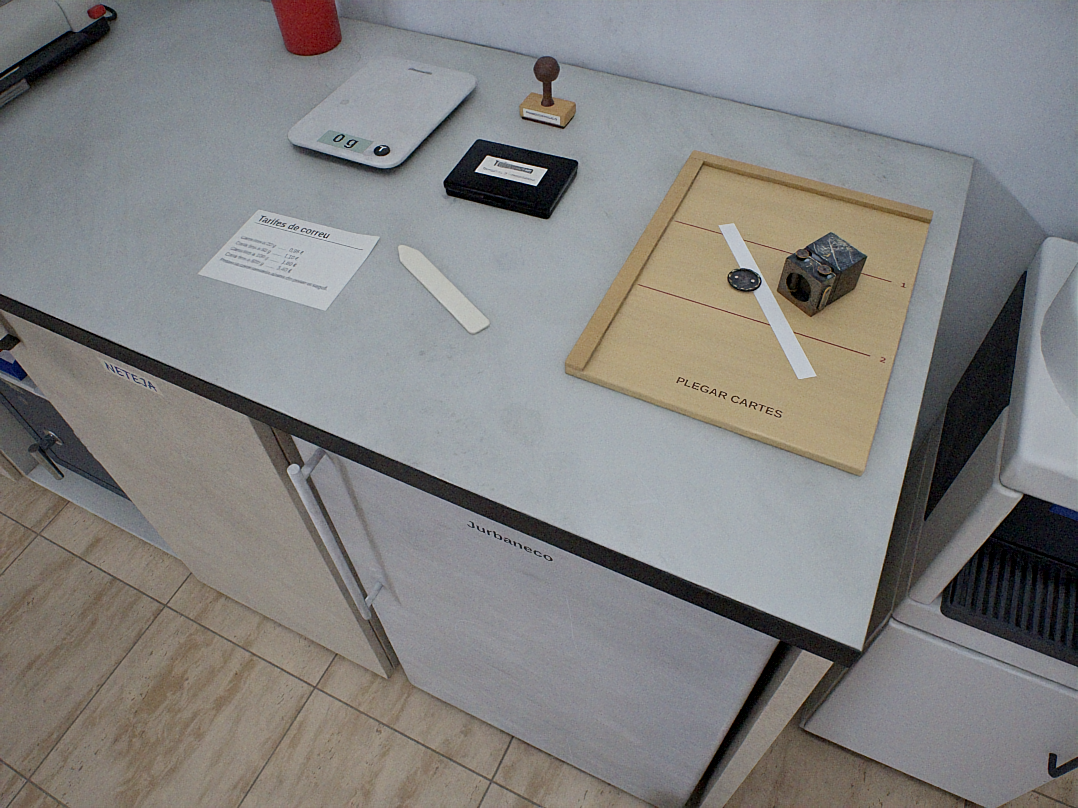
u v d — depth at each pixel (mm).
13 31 966
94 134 930
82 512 1651
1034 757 1015
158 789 1305
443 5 1017
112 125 941
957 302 997
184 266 775
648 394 643
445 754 1330
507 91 953
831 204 786
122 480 1169
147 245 797
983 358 932
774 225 768
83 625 1492
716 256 743
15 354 955
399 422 646
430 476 613
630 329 688
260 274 762
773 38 860
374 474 755
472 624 957
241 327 719
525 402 655
